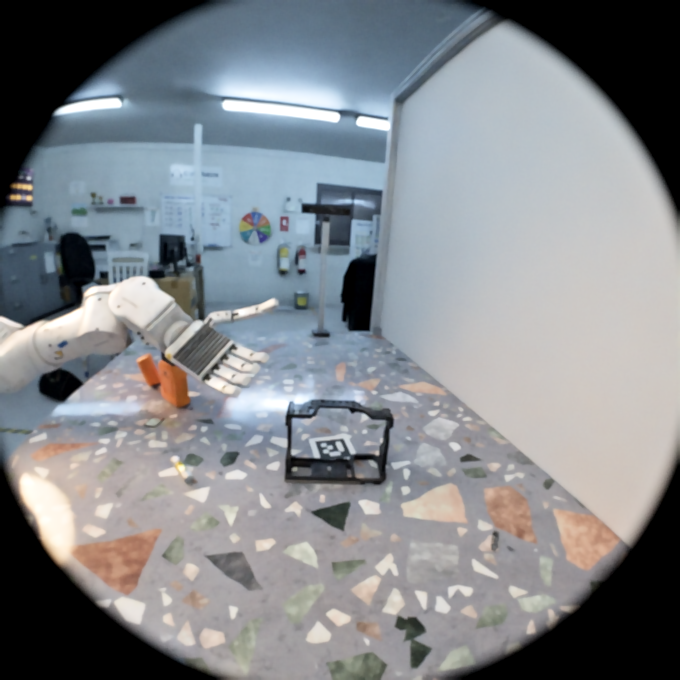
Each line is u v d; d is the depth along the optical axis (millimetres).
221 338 479
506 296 566
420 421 610
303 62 2221
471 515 387
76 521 319
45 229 3975
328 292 5633
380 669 214
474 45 595
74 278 3006
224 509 374
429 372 845
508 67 510
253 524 357
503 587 288
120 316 456
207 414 583
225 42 1919
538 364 494
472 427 598
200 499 385
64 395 1948
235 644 227
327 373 808
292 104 3019
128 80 2334
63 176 4135
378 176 5235
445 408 667
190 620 241
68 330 475
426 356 861
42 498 336
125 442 477
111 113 3059
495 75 549
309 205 1017
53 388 1952
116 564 280
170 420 552
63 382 1950
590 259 399
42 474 376
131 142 4224
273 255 5236
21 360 470
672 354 292
